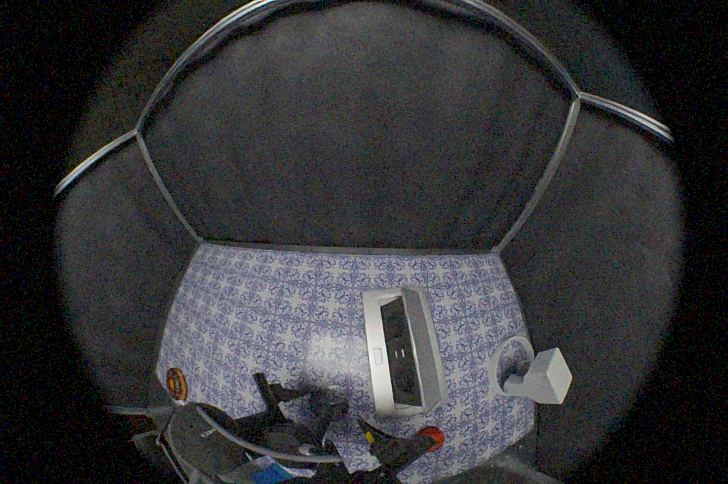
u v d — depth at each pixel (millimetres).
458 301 320
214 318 233
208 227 379
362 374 215
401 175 284
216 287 296
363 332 278
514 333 231
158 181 151
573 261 133
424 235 396
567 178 136
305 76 132
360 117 190
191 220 350
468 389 166
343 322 291
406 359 163
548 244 218
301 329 271
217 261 358
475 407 127
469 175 257
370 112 185
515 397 103
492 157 224
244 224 377
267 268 367
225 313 253
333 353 243
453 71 117
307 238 408
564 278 153
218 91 98
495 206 313
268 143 216
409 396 125
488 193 292
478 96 136
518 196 279
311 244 426
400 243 438
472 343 242
